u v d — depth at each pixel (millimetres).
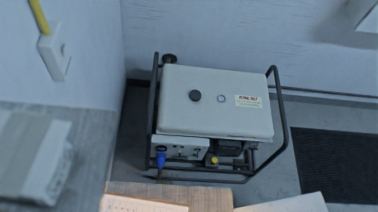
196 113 1428
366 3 1292
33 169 317
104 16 1130
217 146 1545
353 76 1981
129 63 1886
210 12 1507
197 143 1489
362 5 1317
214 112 1447
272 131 1451
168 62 1799
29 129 338
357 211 1912
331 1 1437
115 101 1621
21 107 413
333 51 1760
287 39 1675
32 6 496
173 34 1650
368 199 1962
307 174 1985
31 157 323
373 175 2063
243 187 1870
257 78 1602
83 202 364
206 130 1402
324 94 2185
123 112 2001
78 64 835
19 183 308
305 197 1187
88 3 883
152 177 1808
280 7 1473
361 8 1322
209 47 1742
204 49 1759
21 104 416
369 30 1352
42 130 340
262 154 2010
